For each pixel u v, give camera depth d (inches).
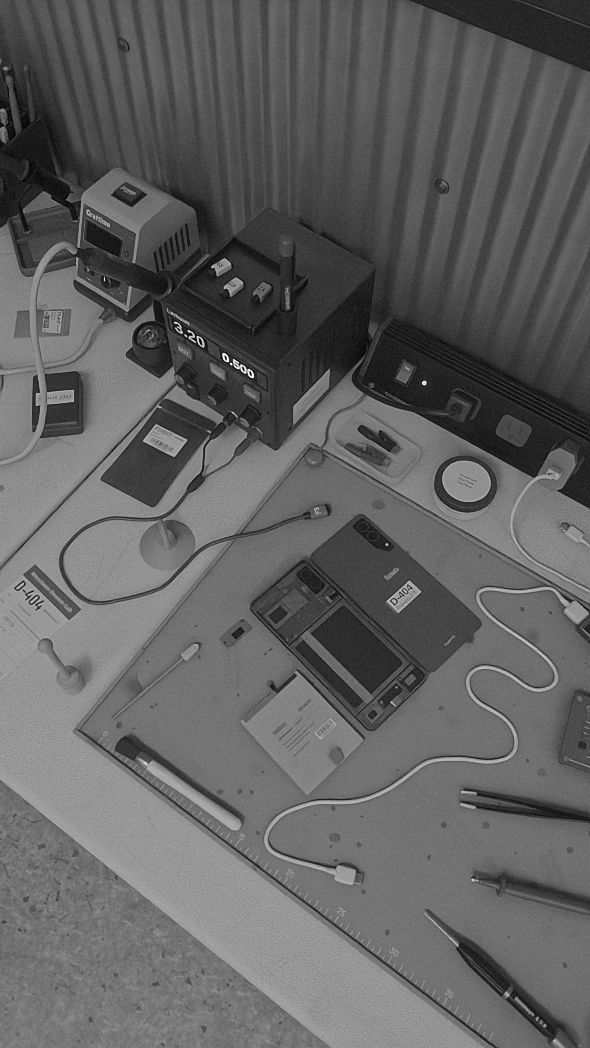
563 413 32.81
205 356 32.27
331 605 31.21
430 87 27.31
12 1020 55.08
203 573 31.82
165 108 35.84
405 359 34.59
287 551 32.40
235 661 30.32
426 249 32.77
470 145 28.32
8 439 34.93
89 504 33.48
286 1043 54.50
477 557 32.29
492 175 28.60
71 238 39.47
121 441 35.34
